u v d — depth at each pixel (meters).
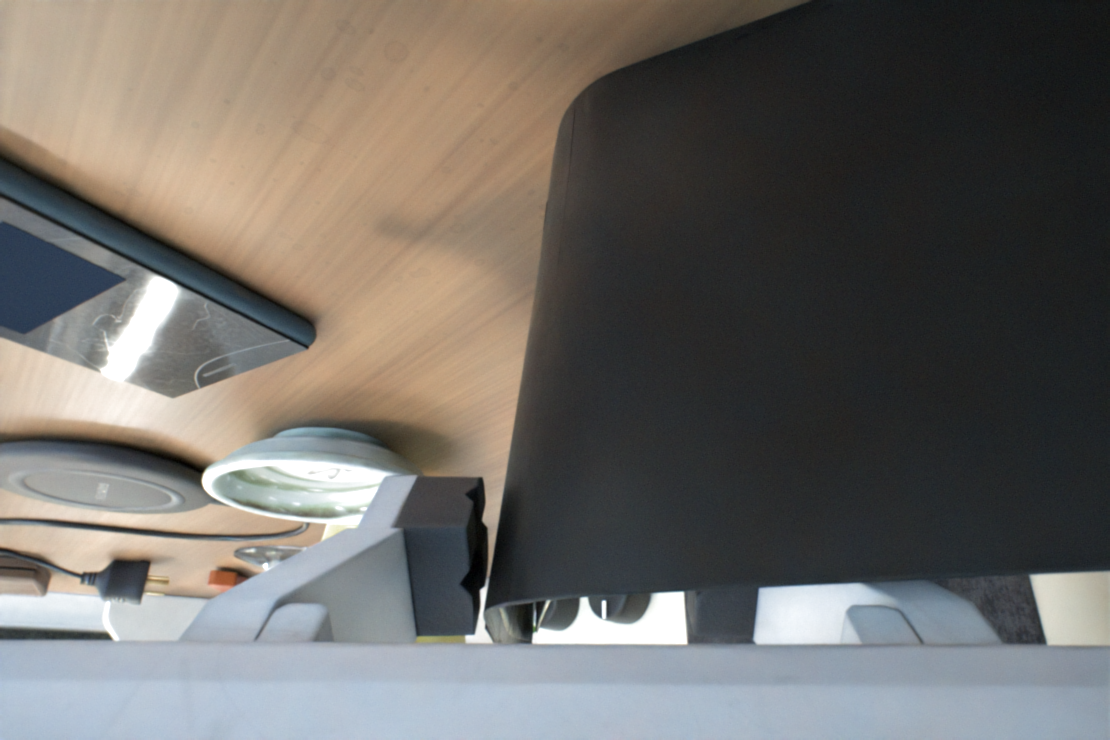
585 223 0.108
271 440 0.263
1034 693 0.050
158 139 0.136
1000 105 0.087
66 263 0.159
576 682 0.052
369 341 0.214
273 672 0.054
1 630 0.966
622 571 0.077
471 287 0.186
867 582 0.069
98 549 0.510
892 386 0.077
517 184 0.149
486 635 0.594
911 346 0.078
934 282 0.081
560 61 0.120
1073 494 0.066
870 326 0.081
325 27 0.113
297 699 0.051
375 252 0.171
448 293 0.189
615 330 0.094
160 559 0.547
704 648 0.056
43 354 0.221
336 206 0.155
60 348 0.199
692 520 0.077
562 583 0.080
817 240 0.089
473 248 0.170
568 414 0.092
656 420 0.085
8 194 0.140
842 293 0.084
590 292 0.100
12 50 0.117
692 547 0.076
